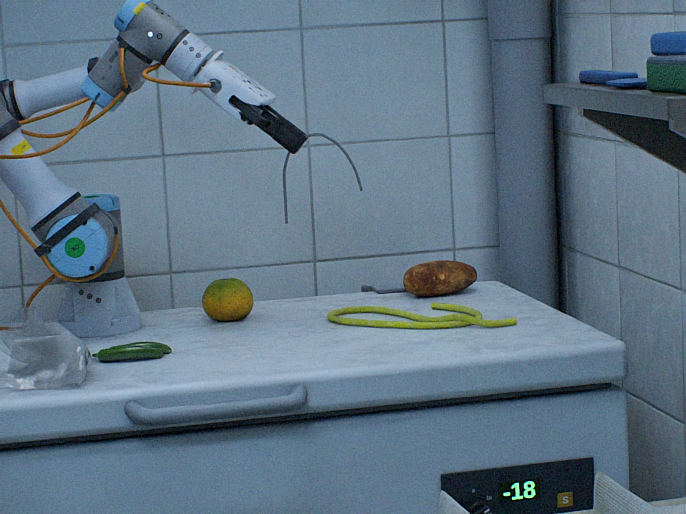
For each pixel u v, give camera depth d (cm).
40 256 249.2
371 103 298.2
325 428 231.4
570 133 293.9
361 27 296.2
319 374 229.4
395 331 254.0
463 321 254.5
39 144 287.2
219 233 295.5
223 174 294.4
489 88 302.3
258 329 261.3
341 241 300.3
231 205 295.4
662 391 262.4
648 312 265.4
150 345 243.7
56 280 290.7
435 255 304.1
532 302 271.7
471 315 263.4
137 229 292.5
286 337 253.8
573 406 238.5
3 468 223.0
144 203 292.2
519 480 237.7
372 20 296.4
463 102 301.7
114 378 231.5
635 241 268.3
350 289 301.7
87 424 223.3
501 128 295.3
